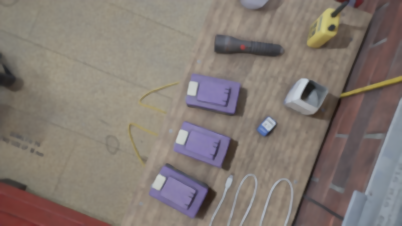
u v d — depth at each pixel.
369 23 0.935
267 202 0.870
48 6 1.774
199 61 0.894
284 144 0.883
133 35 1.765
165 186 0.807
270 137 0.884
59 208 1.573
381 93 0.701
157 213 0.872
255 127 0.886
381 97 0.694
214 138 0.814
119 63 1.756
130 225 0.870
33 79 1.750
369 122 0.711
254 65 0.896
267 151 0.882
